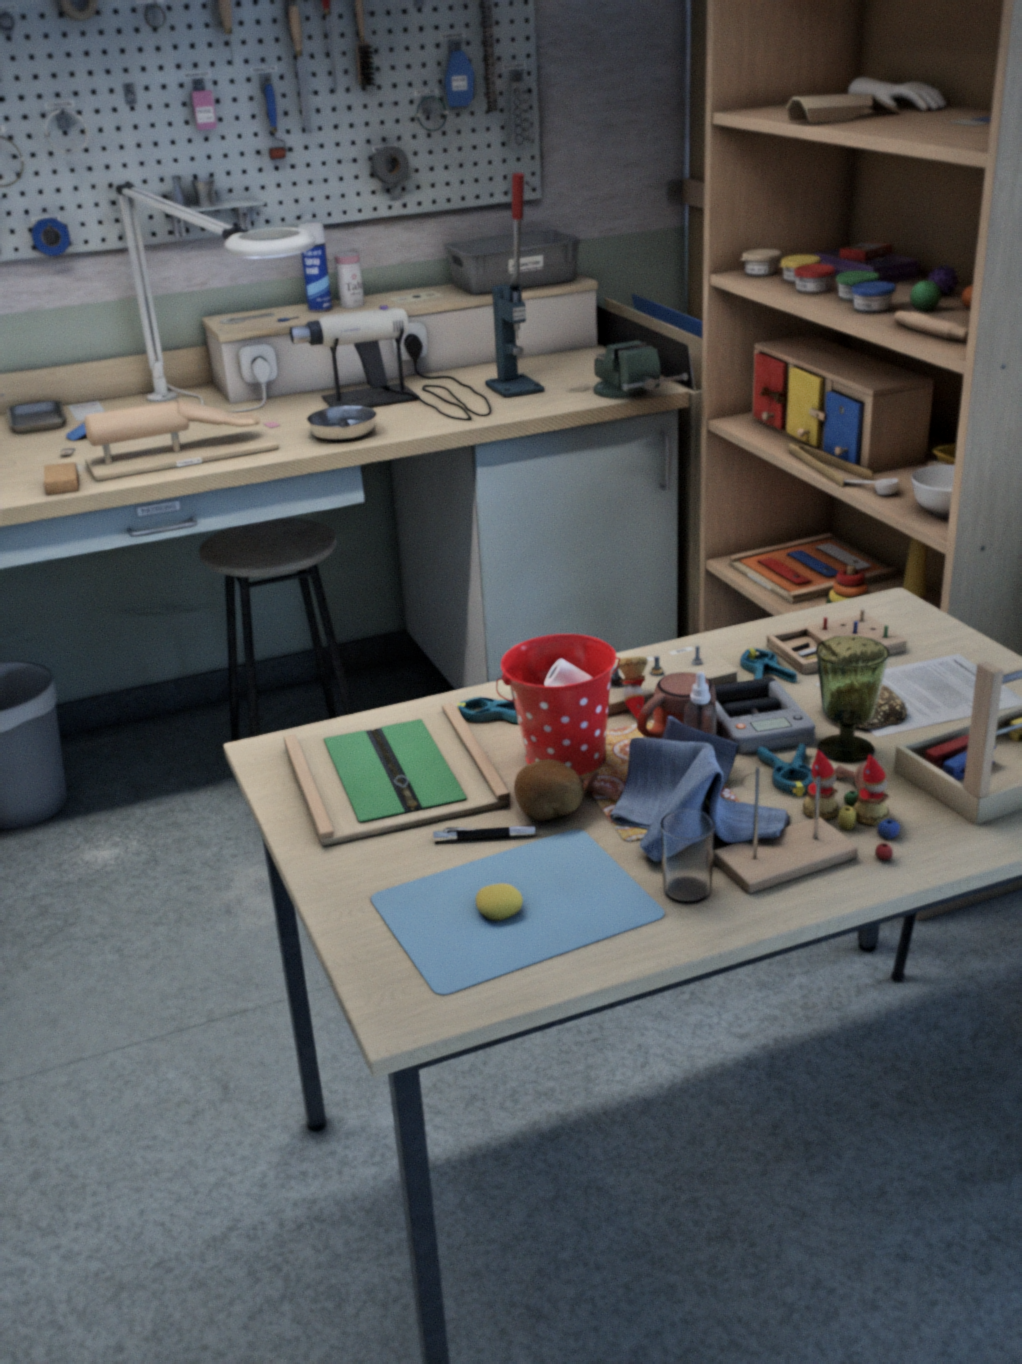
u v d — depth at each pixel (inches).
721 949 63.89
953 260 111.59
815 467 112.62
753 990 105.40
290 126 129.64
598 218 145.23
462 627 136.05
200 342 135.38
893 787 75.10
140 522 113.02
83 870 124.27
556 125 139.65
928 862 68.97
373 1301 83.09
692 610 137.91
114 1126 96.70
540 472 124.57
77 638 142.93
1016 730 77.68
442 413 123.32
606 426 125.14
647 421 126.48
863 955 108.33
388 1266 85.20
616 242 147.03
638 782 75.60
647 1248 85.34
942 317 102.56
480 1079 98.66
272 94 126.55
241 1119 96.57
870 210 119.94
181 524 113.00
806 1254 84.40
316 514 147.00
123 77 122.98
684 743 75.11
